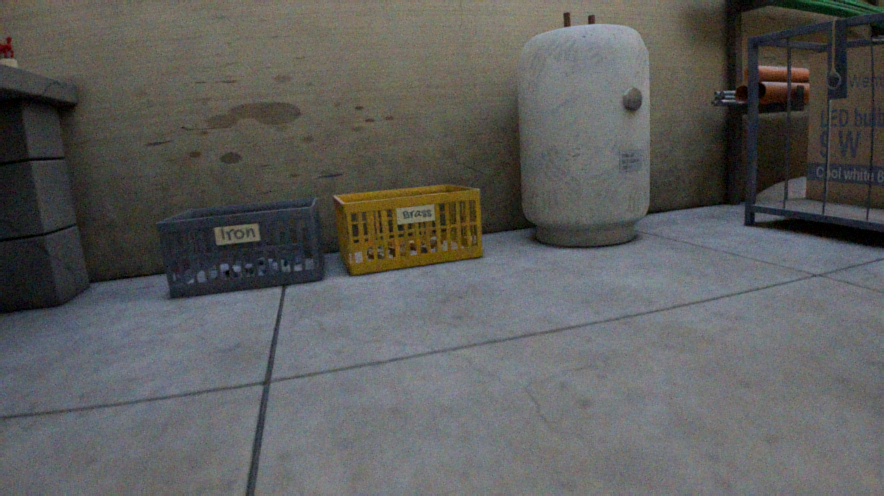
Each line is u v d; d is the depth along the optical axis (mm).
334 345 820
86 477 482
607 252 1321
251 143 1479
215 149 1455
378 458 504
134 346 874
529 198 1459
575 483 440
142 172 1413
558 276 1127
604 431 517
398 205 1277
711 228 1526
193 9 1362
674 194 1914
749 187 1492
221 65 1414
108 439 559
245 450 531
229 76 1426
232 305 1096
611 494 420
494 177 1703
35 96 1098
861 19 1034
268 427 577
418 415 582
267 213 1194
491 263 1300
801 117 2027
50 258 1163
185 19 1361
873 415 465
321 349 807
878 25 1968
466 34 1583
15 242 1129
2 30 1224
